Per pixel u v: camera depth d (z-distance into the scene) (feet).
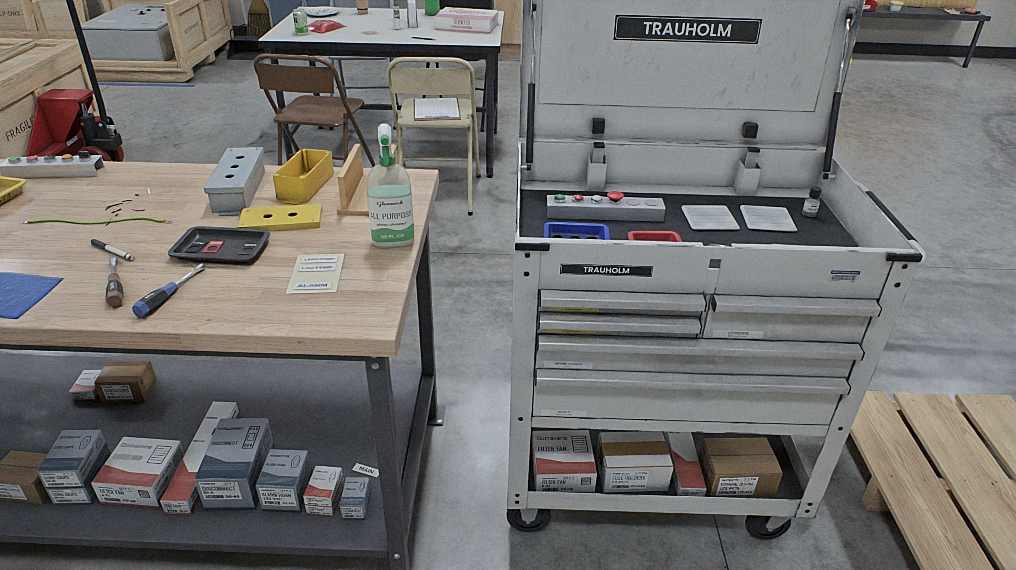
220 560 6.169
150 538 5.586
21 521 5.690
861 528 6.567
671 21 5.609
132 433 6.532
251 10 19.648
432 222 11.406
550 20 5.632
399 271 4.841
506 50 19.045
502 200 12.106
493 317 9.266
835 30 5.616
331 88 10.452
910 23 19.977
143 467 5.860
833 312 4.742
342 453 6.380
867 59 19.969
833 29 5.606
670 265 4.685
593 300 4.742
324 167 5.920
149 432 6.547
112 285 4.483
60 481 5.669
